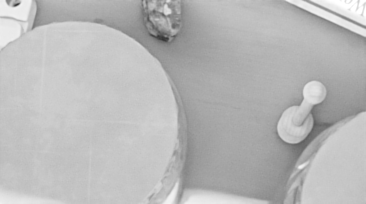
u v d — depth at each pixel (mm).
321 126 600
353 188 440
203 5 619
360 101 604
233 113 603
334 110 602
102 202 440
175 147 454
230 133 600
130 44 457
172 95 451
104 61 455
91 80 453
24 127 448
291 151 597
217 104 604
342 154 443
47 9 620
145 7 594
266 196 591
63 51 456
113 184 441
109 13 619
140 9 619
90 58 455
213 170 595
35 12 618
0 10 601
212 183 593
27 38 458
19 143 446
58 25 459
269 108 603
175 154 466
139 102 450
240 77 608
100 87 452
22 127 448
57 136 447
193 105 604
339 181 441
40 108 450
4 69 455
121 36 458
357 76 607
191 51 612
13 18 603
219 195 591
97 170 443
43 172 443
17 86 453
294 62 610
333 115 602
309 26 615
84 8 620
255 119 602
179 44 614
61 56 456
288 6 619
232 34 615
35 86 453
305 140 598
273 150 597
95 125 448
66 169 443
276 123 601
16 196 441
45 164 444
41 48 457
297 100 604
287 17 617
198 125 601
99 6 620
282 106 603
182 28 616
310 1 607
